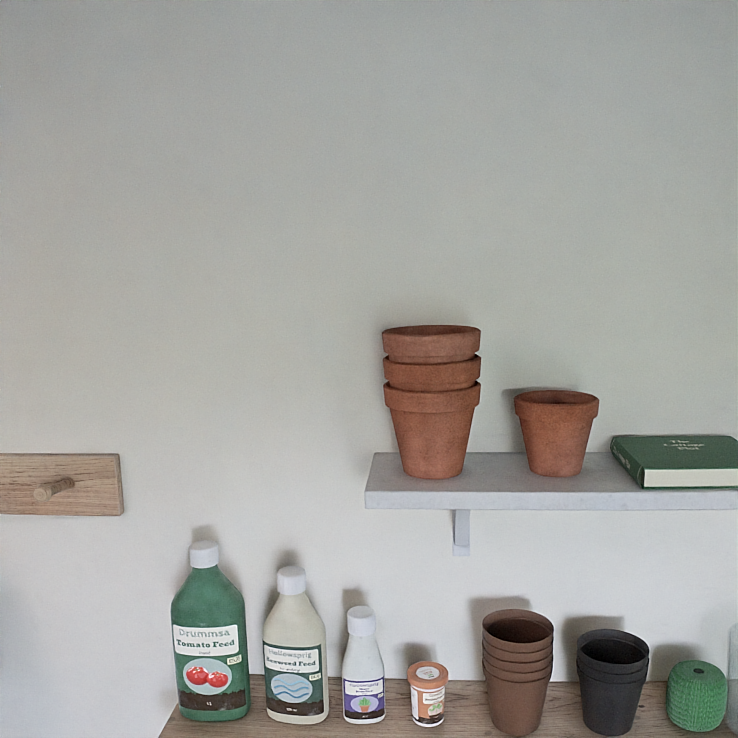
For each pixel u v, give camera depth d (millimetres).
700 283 940
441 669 975
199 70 959
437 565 1041
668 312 951
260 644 1090
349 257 980
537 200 944
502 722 936
